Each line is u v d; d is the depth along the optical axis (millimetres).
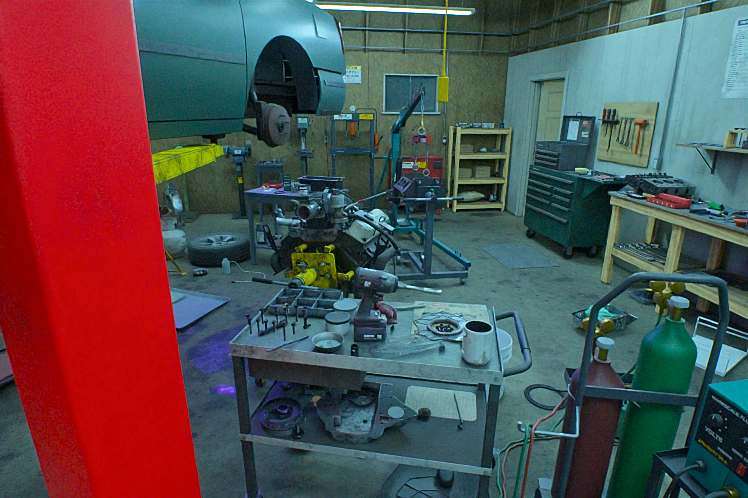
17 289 793
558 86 6610
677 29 3956
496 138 7579
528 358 1443
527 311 3790
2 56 656
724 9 3490
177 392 1089
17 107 683
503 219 6956
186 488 1155
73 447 878
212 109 2055
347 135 7171
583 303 3950
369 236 2385
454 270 4746
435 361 1483
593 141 5223
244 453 1696
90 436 871
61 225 772
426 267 4243
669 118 4110
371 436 1601
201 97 1964
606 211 4938
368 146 7276
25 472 2051
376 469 2114
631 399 1550
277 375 1603
